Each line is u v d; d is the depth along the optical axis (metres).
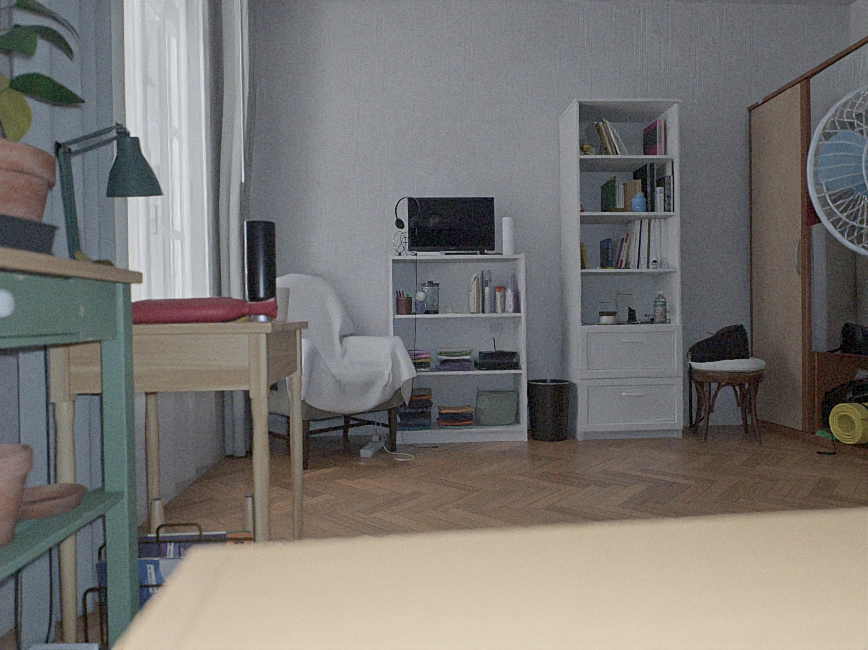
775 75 3.660
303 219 3.498
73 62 1.356
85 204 1.428
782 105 3.286
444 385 3.519
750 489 2.321
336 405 2.742
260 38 3.467
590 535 0.372
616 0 3.583
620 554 0.342
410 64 3.523
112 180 1.408
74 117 1.359
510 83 3.561
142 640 0.258
